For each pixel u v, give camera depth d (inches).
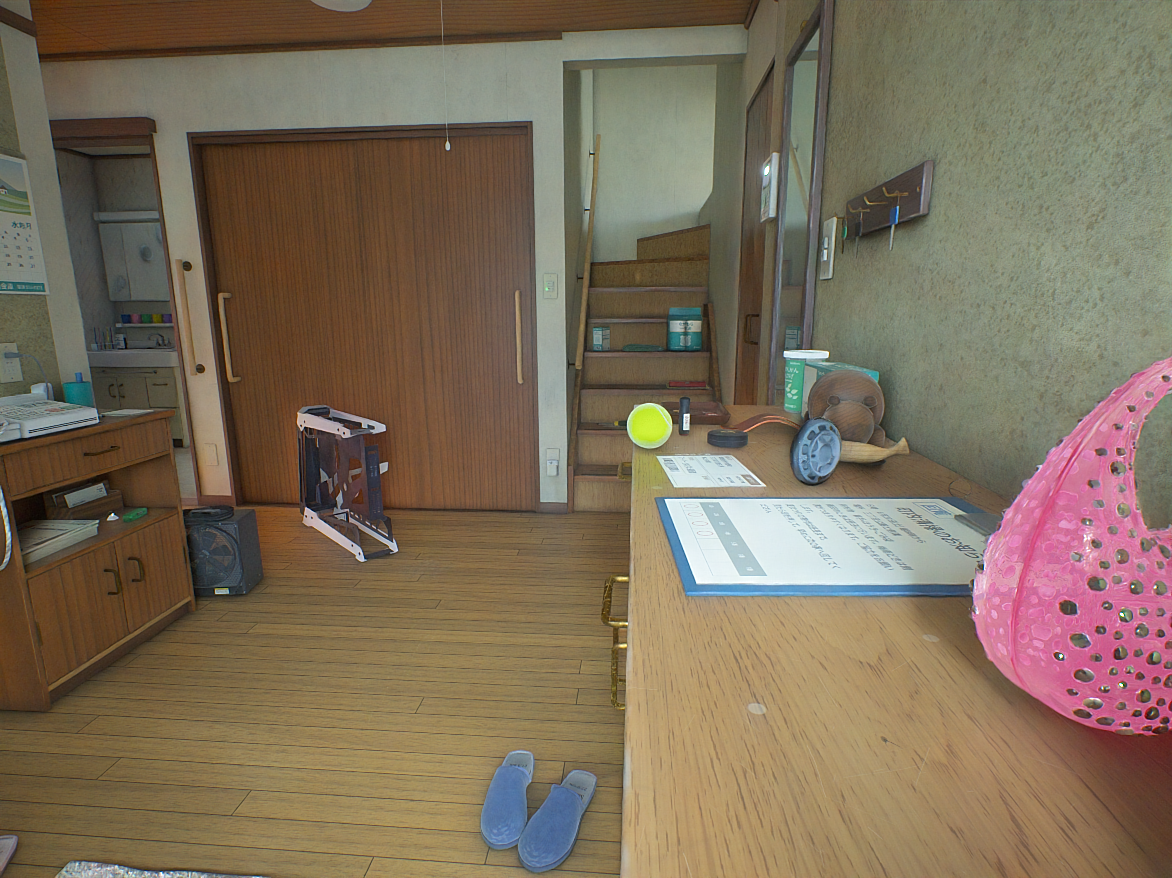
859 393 30.71
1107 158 20.85
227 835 51.48
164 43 117.66
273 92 120.56
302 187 125.73
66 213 192.45
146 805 54.67
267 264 129.53
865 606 16.64
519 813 51.28
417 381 130.27
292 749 61.56
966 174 29.79
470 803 54.67
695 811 9.87
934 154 33.04
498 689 71.12
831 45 51.01
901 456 33.49
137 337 211.48
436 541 117.00
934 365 32.76
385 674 74.20
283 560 108.48
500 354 127.59
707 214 172.11
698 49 112.62
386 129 119.81
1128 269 19.90
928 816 9.75
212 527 93.15
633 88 189.20
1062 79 23.11
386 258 125.68
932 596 17.19
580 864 48.58
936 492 26.90
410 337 128.52
